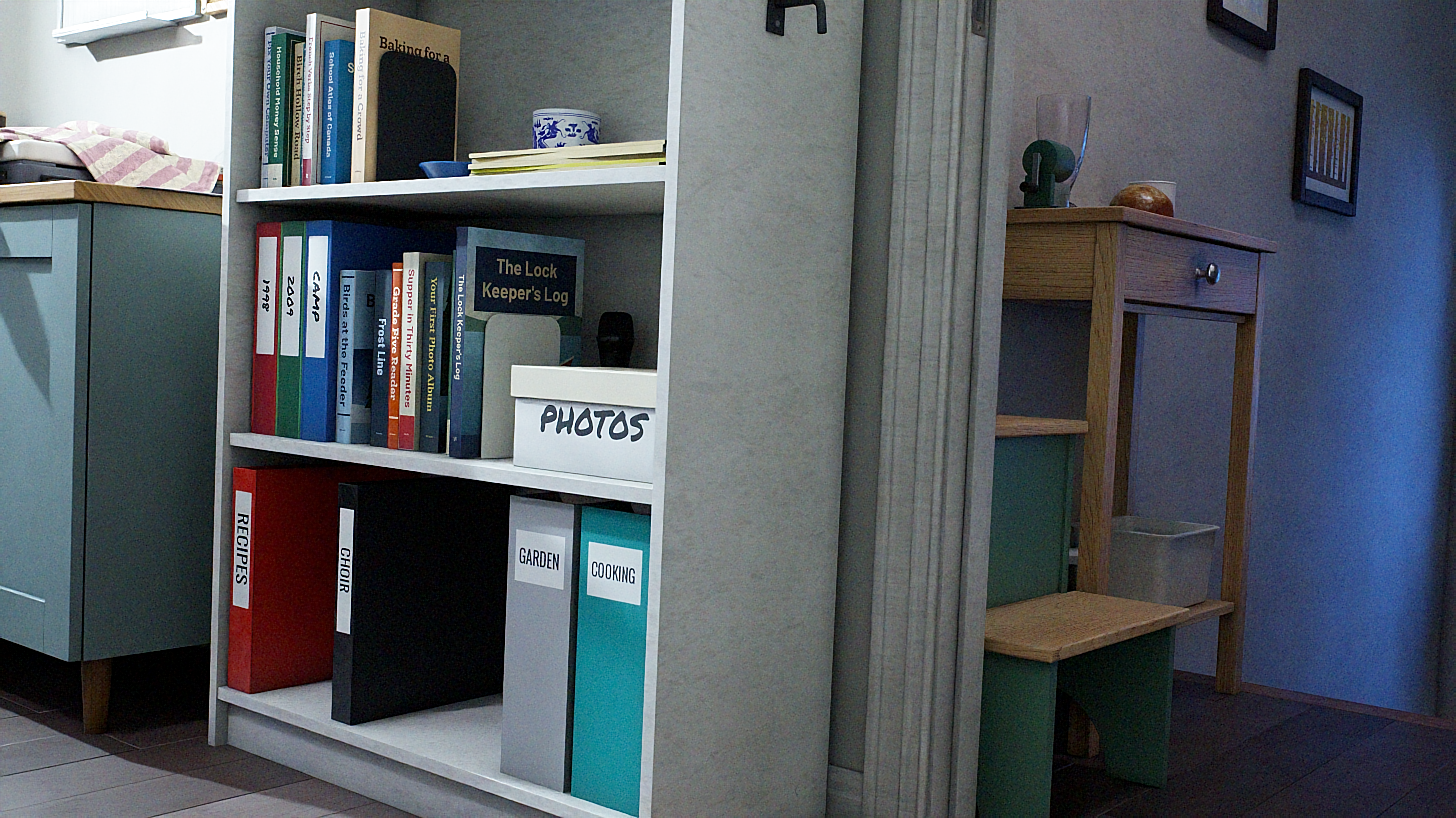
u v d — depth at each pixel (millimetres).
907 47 1591
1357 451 3867
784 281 1551
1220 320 2396
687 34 1407
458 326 1682
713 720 1506
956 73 1562
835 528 1654
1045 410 2481
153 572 1991
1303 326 3471
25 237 1974
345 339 1830
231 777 1814
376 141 1791
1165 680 1931
